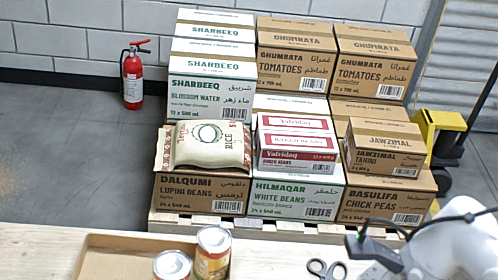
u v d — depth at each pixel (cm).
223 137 224.4
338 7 294.8
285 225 237.9
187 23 262.3
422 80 315.3
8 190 255.8
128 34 304.3
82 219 246.9
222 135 225.3
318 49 257.5
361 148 222.4
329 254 128.4
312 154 221.2
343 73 265.9
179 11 271.3
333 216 238.1
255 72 234.1
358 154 224.3
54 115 303.4
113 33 303.9
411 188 228.0
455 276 113.6
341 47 260.3
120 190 263.8
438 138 268.9
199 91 234.7
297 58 260.4
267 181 225.3
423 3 293.5
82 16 297.4
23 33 303.7
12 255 118.5
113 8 294.6
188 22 263.2
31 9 294.8
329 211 236.1
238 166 221.8
